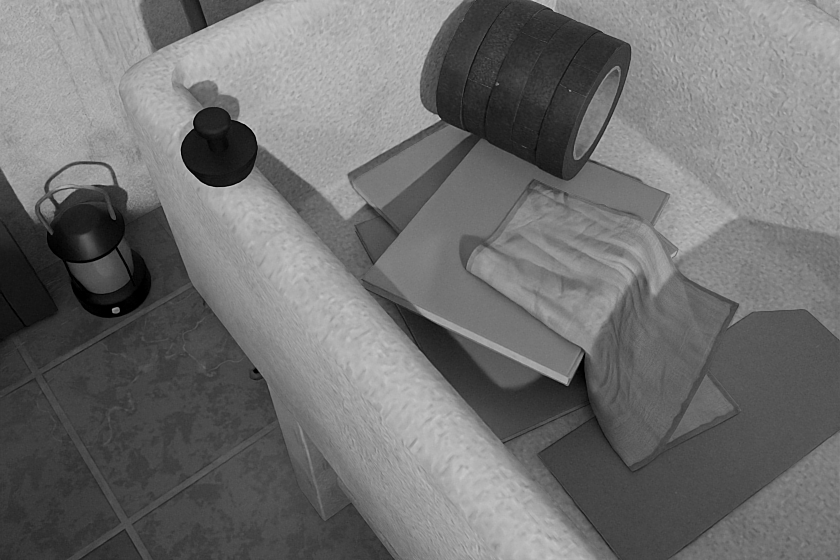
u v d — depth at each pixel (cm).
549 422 65.5
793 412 65.8
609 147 81.4
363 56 69.6
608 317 64.5
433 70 76.7
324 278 49.3
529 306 63.3
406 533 57.1
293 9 62.9
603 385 62.6
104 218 130.2
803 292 72.3
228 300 66.2
